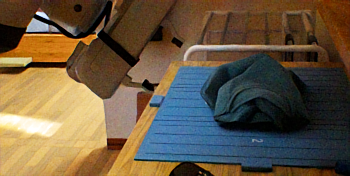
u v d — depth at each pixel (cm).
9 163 292.9
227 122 118.9
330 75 147.1
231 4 262.6
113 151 301.8
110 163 287.8
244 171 98.0
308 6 256.7
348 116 119.2
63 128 336.5
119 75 78.2
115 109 295.2
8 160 296.5
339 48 51.8
